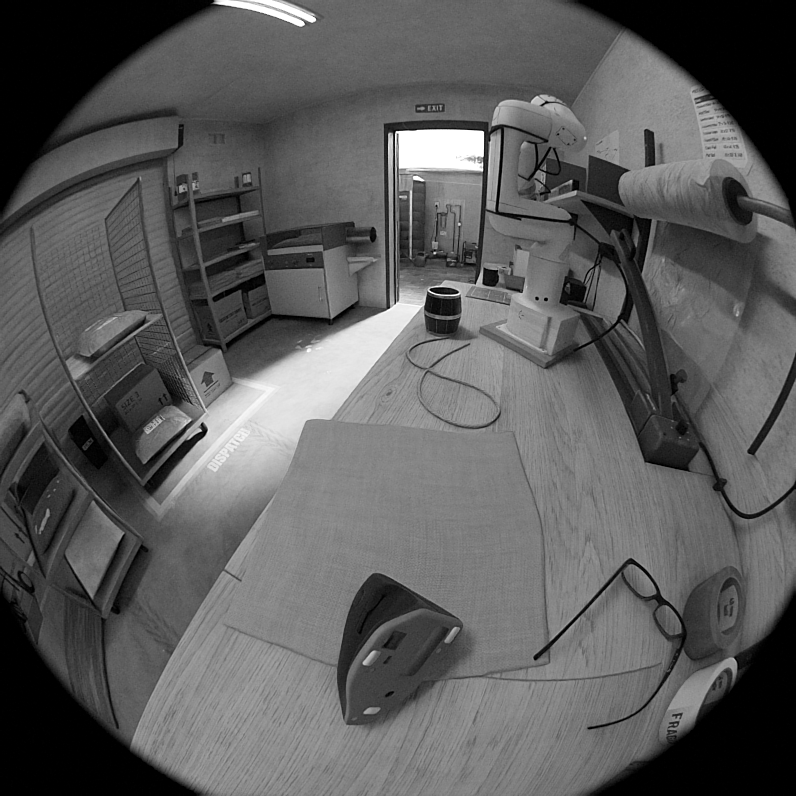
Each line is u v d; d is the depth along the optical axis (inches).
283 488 11.02
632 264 17.32
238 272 91.26
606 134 23.62
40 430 12.86
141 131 23.31
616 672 3.94
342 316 114.84
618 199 22.05
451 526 9.81
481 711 4.26
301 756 2.60
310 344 95.18
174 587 30.16
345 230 94.45
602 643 5.17
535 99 9.43
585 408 15.07
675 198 8.47
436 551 9.03
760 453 5.65
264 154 84.82
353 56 32.06
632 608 5.81
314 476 11.60
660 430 10.78
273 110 62.34
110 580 22.19
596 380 17.54
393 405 15.39
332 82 48.30
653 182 10.22
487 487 11.13
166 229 60.75
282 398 71.40
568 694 3.98
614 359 20.66
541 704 3.98
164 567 32.52
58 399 36.17
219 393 72.33
